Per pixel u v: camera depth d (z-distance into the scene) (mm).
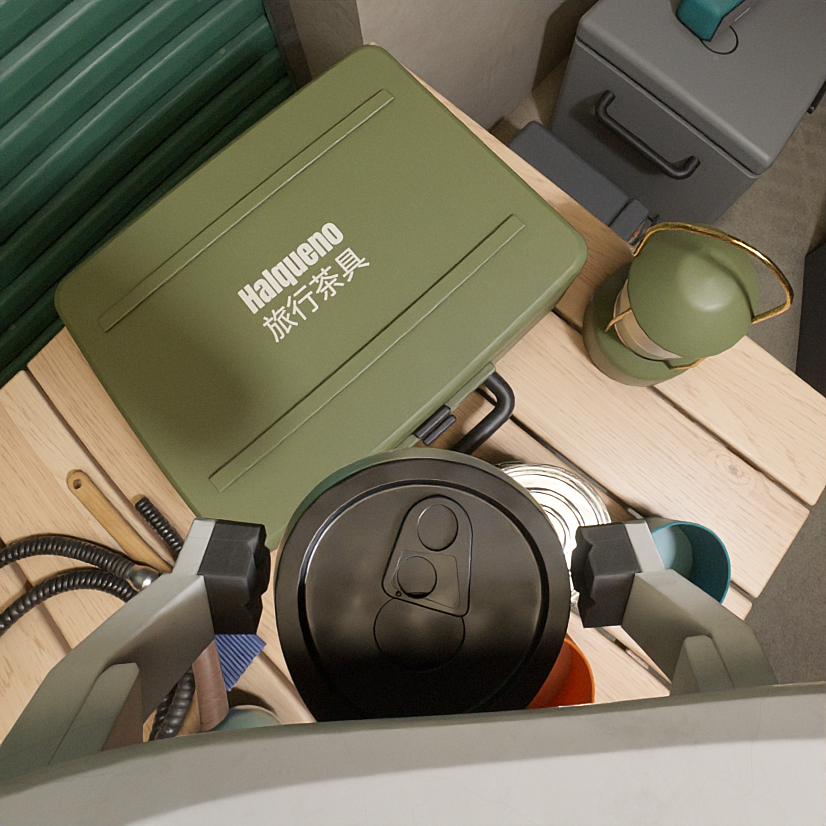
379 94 489
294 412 382
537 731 73
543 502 373
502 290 431
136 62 716
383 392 395
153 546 429
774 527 462
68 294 404
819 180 1401
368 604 107
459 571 111
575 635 420
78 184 755
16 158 634
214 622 104
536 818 65
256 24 872
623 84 1072
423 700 99
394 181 461
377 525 116
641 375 478
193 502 351
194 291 415
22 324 805
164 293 412
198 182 451
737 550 453
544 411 506
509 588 112
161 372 387
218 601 103
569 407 508
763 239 1329
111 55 676
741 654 89
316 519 113
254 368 395
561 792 67
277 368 397
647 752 70
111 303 405
